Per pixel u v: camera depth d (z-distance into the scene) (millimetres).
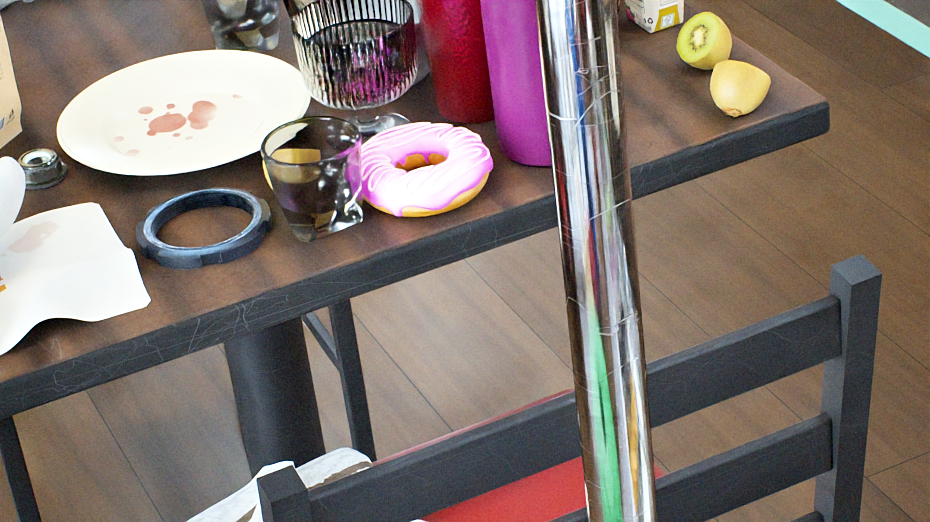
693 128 1652
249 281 1533
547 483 1743
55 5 1971
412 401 2673
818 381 2618
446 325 2809
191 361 2801
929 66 3264
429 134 1621
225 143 1702
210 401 2720
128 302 1523
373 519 1240
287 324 1967
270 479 1201
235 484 2568
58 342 1492
